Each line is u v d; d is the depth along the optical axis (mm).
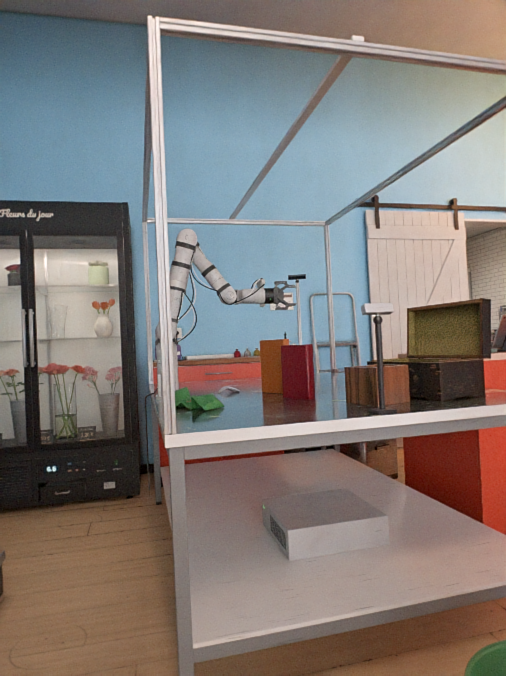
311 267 4101
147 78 1415
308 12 3775
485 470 2068
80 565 2148
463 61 1412
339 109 4210
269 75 4068
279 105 4080
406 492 2272
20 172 3583
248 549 1717
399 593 1367
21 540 2470
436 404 1474
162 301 1174
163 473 2837
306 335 4071
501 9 3823
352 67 4253
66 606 1799
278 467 2855
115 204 3118
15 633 1633
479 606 1669
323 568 1544
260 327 3979
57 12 3634
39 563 2185
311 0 3642
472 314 1712
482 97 4565
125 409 3060
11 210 2970
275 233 4035
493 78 4602
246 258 3970
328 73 1496
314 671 1378
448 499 2296
